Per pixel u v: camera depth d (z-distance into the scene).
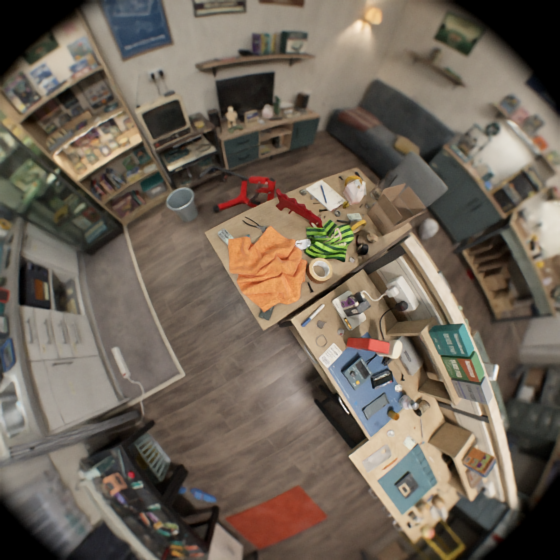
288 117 1.477
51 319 0.849
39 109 0.434
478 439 0.425
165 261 1.568
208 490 1.052
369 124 1.709
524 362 1.374
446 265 1.718
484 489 0.339
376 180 1.985
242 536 0.907
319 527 0.954
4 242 0.655
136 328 1.397
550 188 0.606
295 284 0.743
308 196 0.922
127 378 1.276
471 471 0.385
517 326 1.560
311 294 0.781
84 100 0.612
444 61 0.753
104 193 1.211
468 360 0.368
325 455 1.188
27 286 0.735
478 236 1.661
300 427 1.256
